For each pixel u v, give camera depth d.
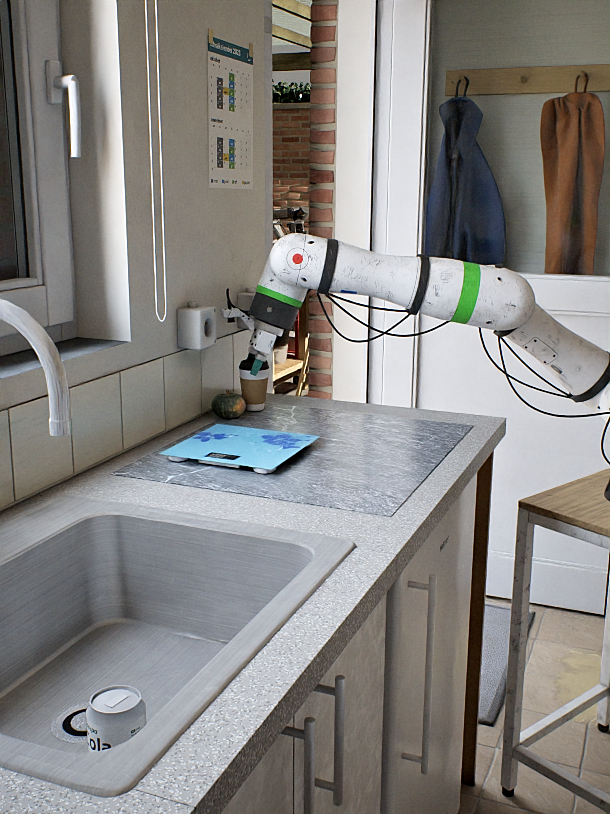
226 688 0.924
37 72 1.534
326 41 3.044
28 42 1.514
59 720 1.161
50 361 1.045
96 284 1.701
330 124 3.100
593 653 2.790
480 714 2.459
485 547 2.031
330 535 1.317
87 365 1.583
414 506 1.435
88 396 1.584
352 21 2.990
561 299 2.829
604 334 2.821
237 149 2.013
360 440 1.785
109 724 0.975
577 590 3.018
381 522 1.368
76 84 1.547
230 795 0.815
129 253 1.668
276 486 1.518
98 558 1.399
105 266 1.685
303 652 0.994
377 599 1.186
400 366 3.069
